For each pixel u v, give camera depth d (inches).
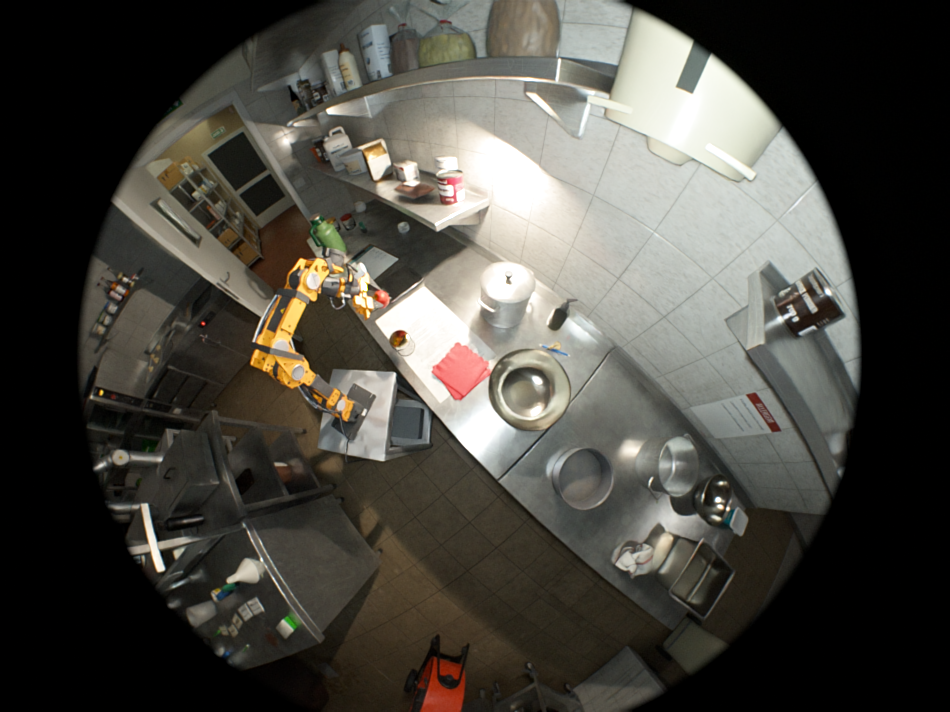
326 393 21.42
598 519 21.76
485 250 38.26
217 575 15.52
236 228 85.31
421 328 34.15
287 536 27.07
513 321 31.60
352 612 37.24
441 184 24.34
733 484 19.05
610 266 22.09
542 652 30.29
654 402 27.33
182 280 41.82
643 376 27.47
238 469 36.79
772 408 11.42
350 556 35.68
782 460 10.88
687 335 18.50
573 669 25.30
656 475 19.54
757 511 35.47
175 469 17.88
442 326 34.10
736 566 28.65
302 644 12.76
